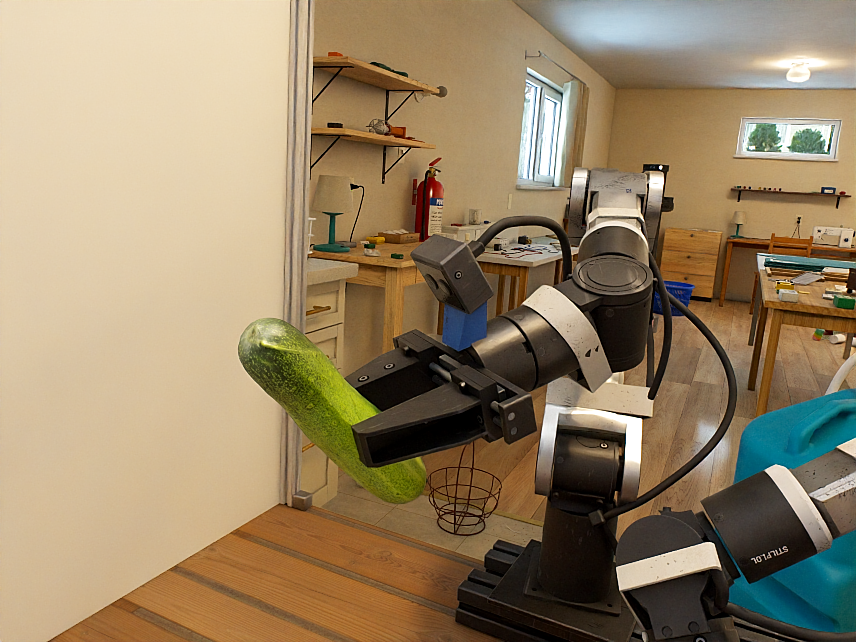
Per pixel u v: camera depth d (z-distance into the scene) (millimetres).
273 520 849
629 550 443
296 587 715
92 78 569
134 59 602
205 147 690
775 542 420
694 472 2974
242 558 762
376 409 433
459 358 462
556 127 6410
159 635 629
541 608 630
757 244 7832
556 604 637
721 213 8034
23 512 572
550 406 659
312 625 657
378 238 3177
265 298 807
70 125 558
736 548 426
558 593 640
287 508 881
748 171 7847
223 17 685
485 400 408
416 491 445
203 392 739
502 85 4723
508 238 4878
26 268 543
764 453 1883
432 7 3602
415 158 3673
